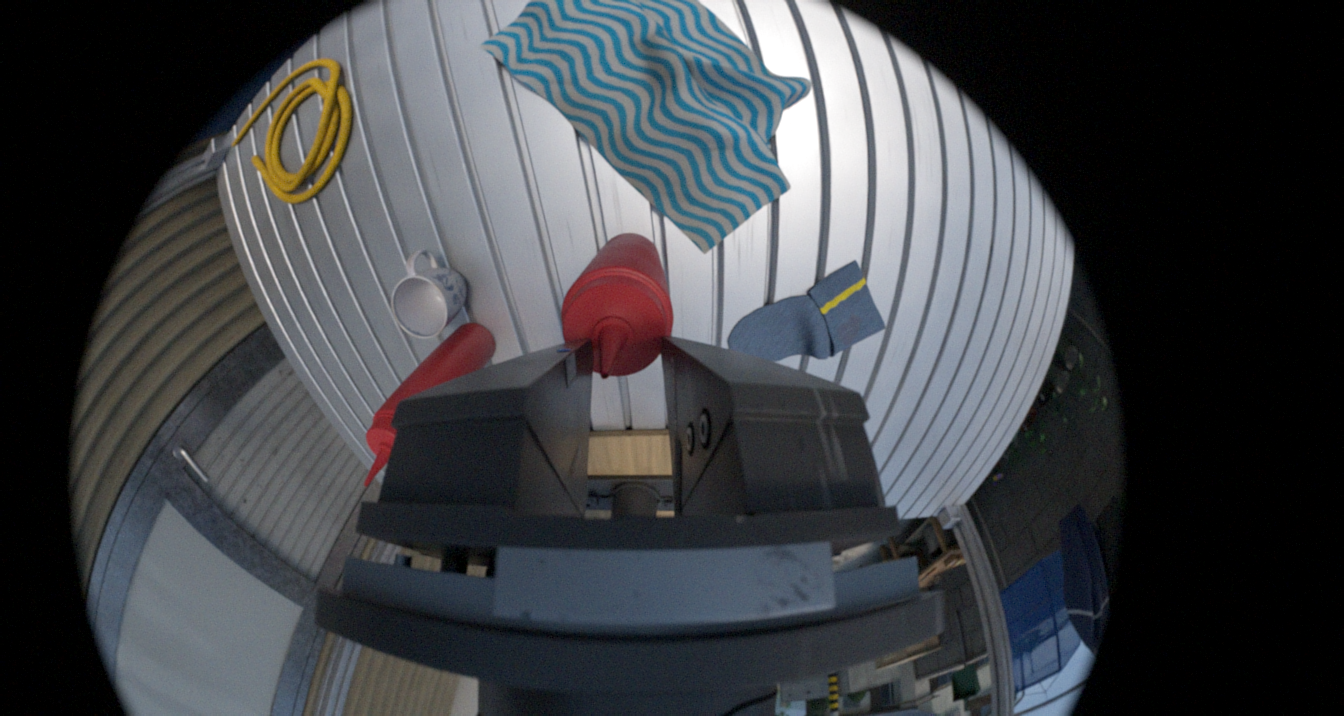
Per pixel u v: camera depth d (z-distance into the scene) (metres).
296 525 0.713
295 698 0.539
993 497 0.947
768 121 0.103
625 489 0.425
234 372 0.448
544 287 0.263
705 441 0.057
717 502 0.051
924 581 1.388
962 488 0.343
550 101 0.123
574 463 0.084
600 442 0.392
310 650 0.672
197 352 0.308
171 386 0.244
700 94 0.095
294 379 0.679
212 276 0.268
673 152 0.142
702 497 0.062
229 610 0.412
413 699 1.120
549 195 0.194
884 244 0.156
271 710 0.429
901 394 0.265
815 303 0.220
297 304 0.266
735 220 0.188
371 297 0.271
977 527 1.087
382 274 0.249
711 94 0.102
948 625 1.189
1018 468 0.712
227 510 0.460
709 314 0.261
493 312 0.286
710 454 0.054
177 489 0.287
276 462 0.641
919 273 0.158
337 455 0.892
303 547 0.734
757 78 0.071
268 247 0.187
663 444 0.380
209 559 0.379
